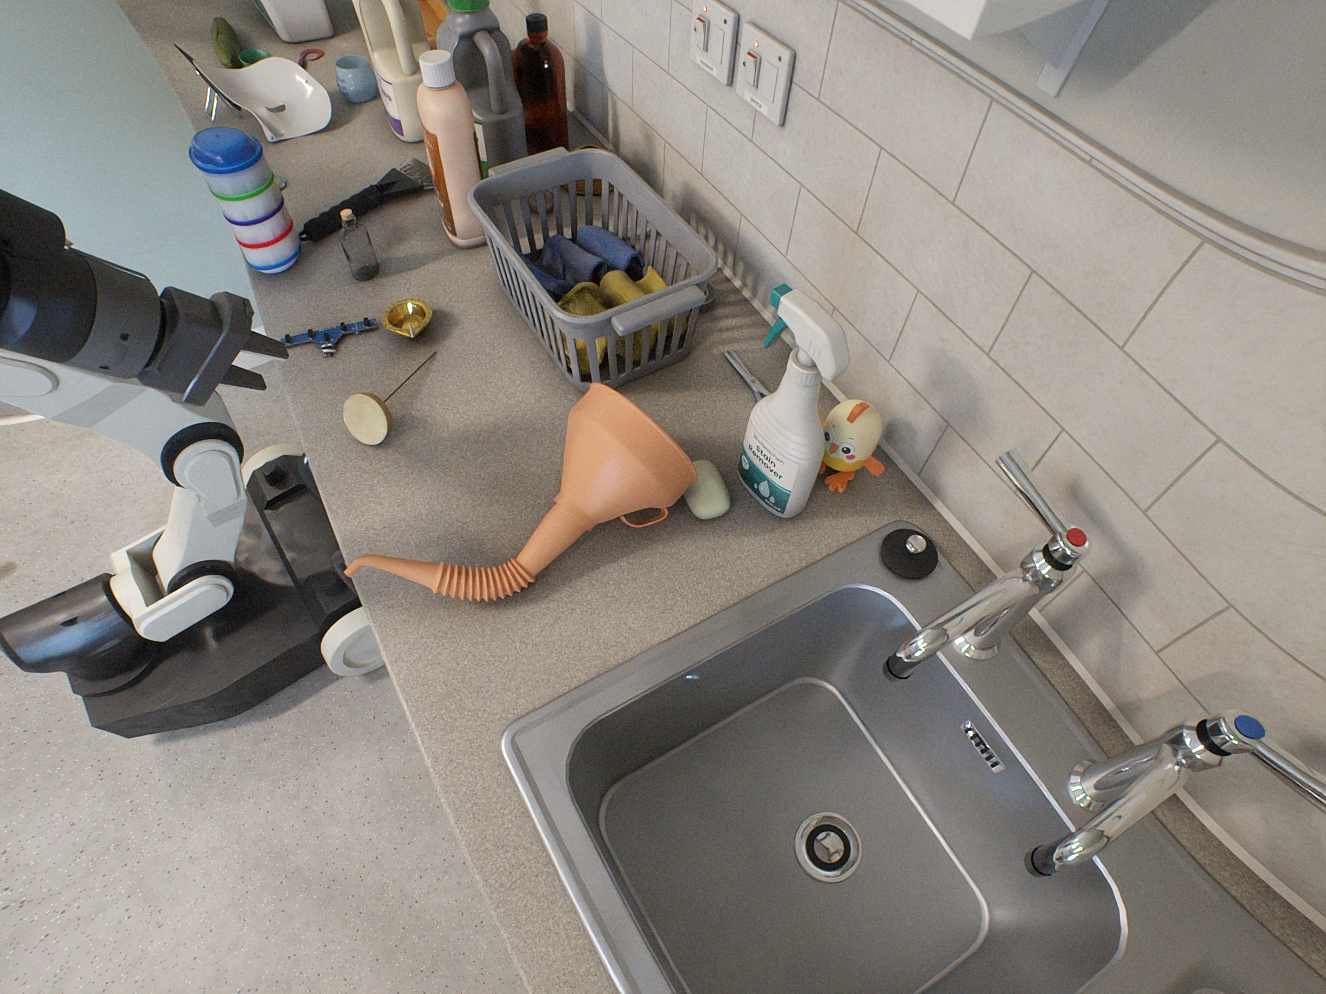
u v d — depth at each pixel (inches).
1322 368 16.58
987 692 27.11
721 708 33.84
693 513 30.71
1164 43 17.13
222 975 49.77
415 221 40.62
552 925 22.36
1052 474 25.29
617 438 26.05
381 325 36.00
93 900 52.23
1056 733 26.33
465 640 27.34
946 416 28.98
